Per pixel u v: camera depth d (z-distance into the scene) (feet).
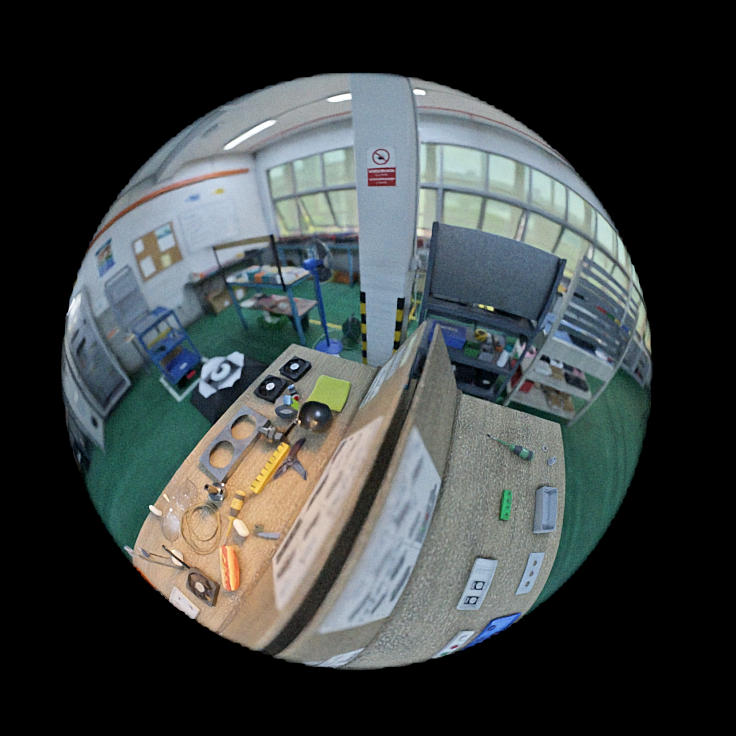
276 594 0.703
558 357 3.538
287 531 1.483
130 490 3.265
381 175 2.847
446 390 2.056
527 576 0.857
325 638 0.448
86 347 3.753
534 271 2.650
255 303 8.193
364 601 0.726
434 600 1.002
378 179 2.925
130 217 3.870
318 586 1.181
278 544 1.386
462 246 3.072
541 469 1.703
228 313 10.714
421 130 5.386
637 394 3.939
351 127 6.277
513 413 2.310
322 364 3.179
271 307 7.576
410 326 8.485
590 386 5.335
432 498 1.552
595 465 3.158
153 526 1.251
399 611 0.968
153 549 0.996
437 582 1.136
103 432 4.148
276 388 2.780
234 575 1.085
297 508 1.632
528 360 4.751
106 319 5.012
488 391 5.118
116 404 5.605
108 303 4.877
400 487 1.092
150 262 6.594
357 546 0.786
